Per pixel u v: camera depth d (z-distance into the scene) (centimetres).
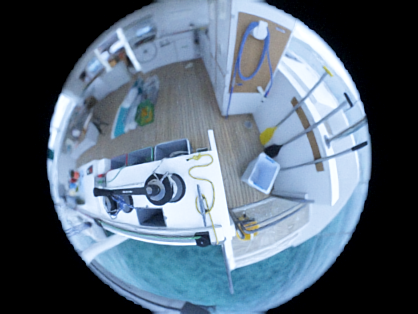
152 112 151.0
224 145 135.7
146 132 145.7
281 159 98.8
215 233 37.7
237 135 138.6
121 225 38.9
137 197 46.3
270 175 97.0
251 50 45.5
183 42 141.0
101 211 42.8
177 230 40.6
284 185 96.1
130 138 145.1
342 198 42.5
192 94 160.1
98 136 154.9
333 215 50.8
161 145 58.3
